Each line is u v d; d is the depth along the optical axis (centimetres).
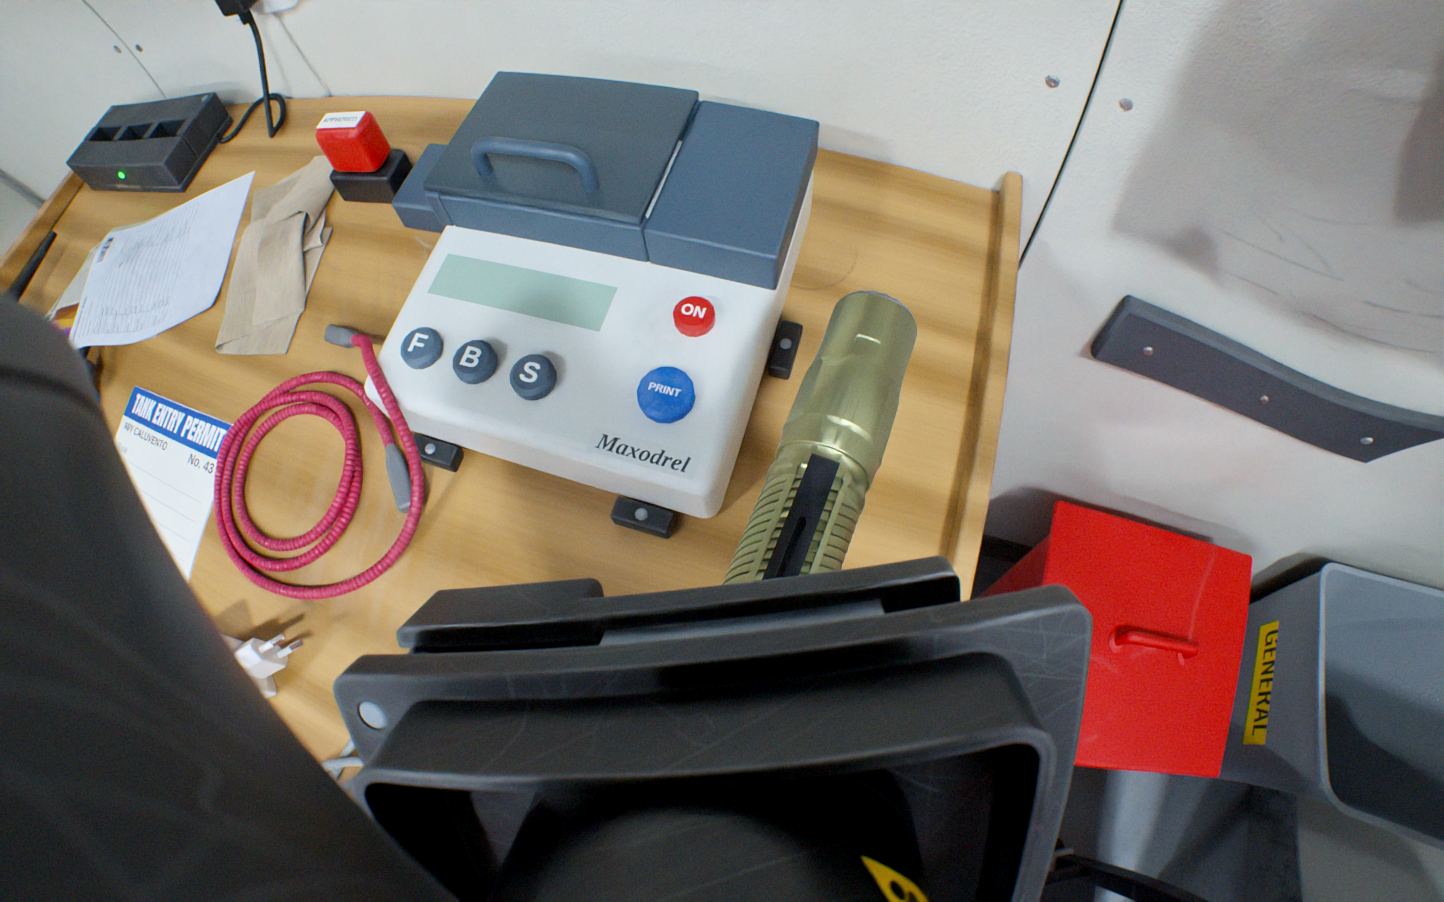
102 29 49.1
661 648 9.2
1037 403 66.2
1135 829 88.4
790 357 38.9
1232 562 63.4
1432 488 48.4
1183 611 62.5
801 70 41.1
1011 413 69.7
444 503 38.8
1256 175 30.9
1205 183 34.1
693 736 7.7
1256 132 28.5
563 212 35.6
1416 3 21.6
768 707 8.1
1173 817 87.6
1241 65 25.7
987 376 36.5
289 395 41.6
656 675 8.8
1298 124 26.8
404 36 46.5
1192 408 55.8
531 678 9.0
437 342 35.9
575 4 40.8
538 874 6.4
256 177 51.6
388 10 43.9
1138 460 68.1
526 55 46.3
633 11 40.3
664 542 37.0
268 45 49.0
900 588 10.0
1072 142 38.0
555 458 35.0
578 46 44.4
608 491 38.3
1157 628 62.3
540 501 38.4
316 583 37.6
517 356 35.9
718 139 36.6
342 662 35.8
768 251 33.6
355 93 54.3
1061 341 56.0
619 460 33.5
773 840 6.4
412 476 36.4
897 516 36.4
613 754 7.6
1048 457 75.1
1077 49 31.0
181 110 51.4
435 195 37.1
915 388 39.0
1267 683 66.8
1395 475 48.5
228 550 38.0
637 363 35.2
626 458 33.3
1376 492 51.9
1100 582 65.2
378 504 39.1
